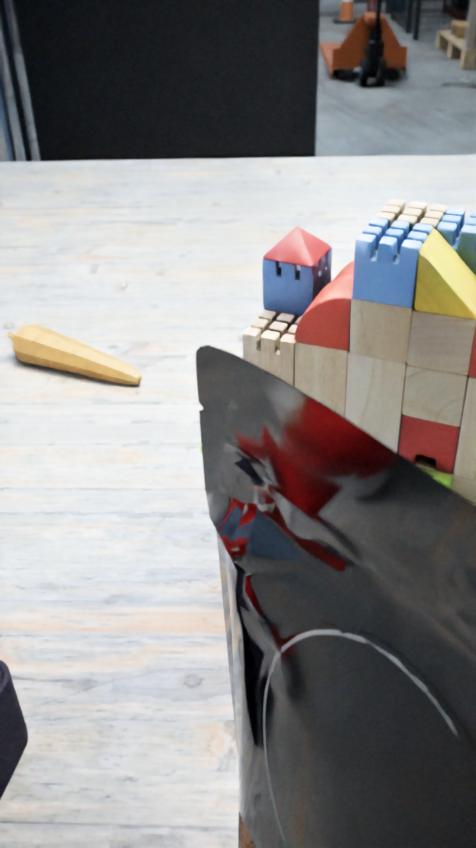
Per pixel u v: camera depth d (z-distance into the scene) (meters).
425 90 5.360
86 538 0.487
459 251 0.434
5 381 0.646
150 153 3.843
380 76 5.416
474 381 0.433
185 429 0.582
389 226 0.445
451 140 4.317
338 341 0.458
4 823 0.339
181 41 3.556
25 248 0.886
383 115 4.817
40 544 0.483
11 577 0.461
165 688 0.394
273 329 0.488
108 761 0.362
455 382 0.439
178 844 0.330
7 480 0.537
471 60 5.863
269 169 1.108
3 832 0.336
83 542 0.484
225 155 3.842
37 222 0.955
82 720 0.380
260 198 1.006
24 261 0.855
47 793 0.350
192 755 0.363
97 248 0.880
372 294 0.430
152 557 0.472
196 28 3.525
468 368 0.431
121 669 0.404
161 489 0.525
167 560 0.469
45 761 0.363
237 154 3.842
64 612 0.437
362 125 4.632
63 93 3.689
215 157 3.848
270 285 0.498
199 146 3.822
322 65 6.191
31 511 0.509
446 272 0.414
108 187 1.060
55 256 0.864
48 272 0.828
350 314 0.445
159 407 0.607
